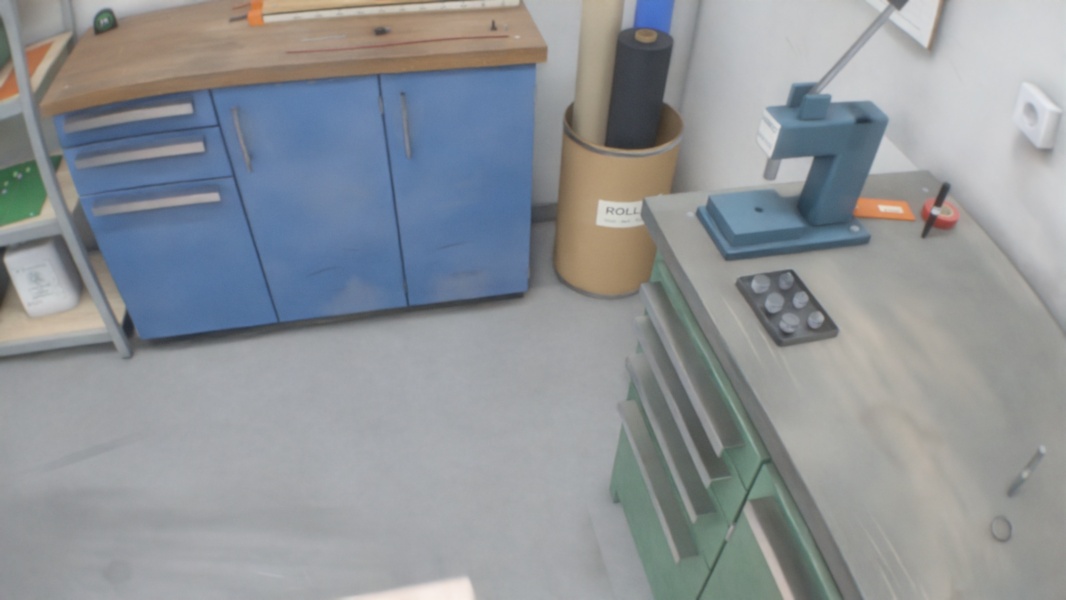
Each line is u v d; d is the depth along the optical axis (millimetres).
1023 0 922
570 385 2029
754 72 1870
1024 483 776
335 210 1828
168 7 1802
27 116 1467
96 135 1541
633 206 2037
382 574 1615
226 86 1531
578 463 1842
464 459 1842
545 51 1633
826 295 1009
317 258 1923
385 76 1608
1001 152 1091
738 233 1034
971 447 820
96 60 1570
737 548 1015
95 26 1664
